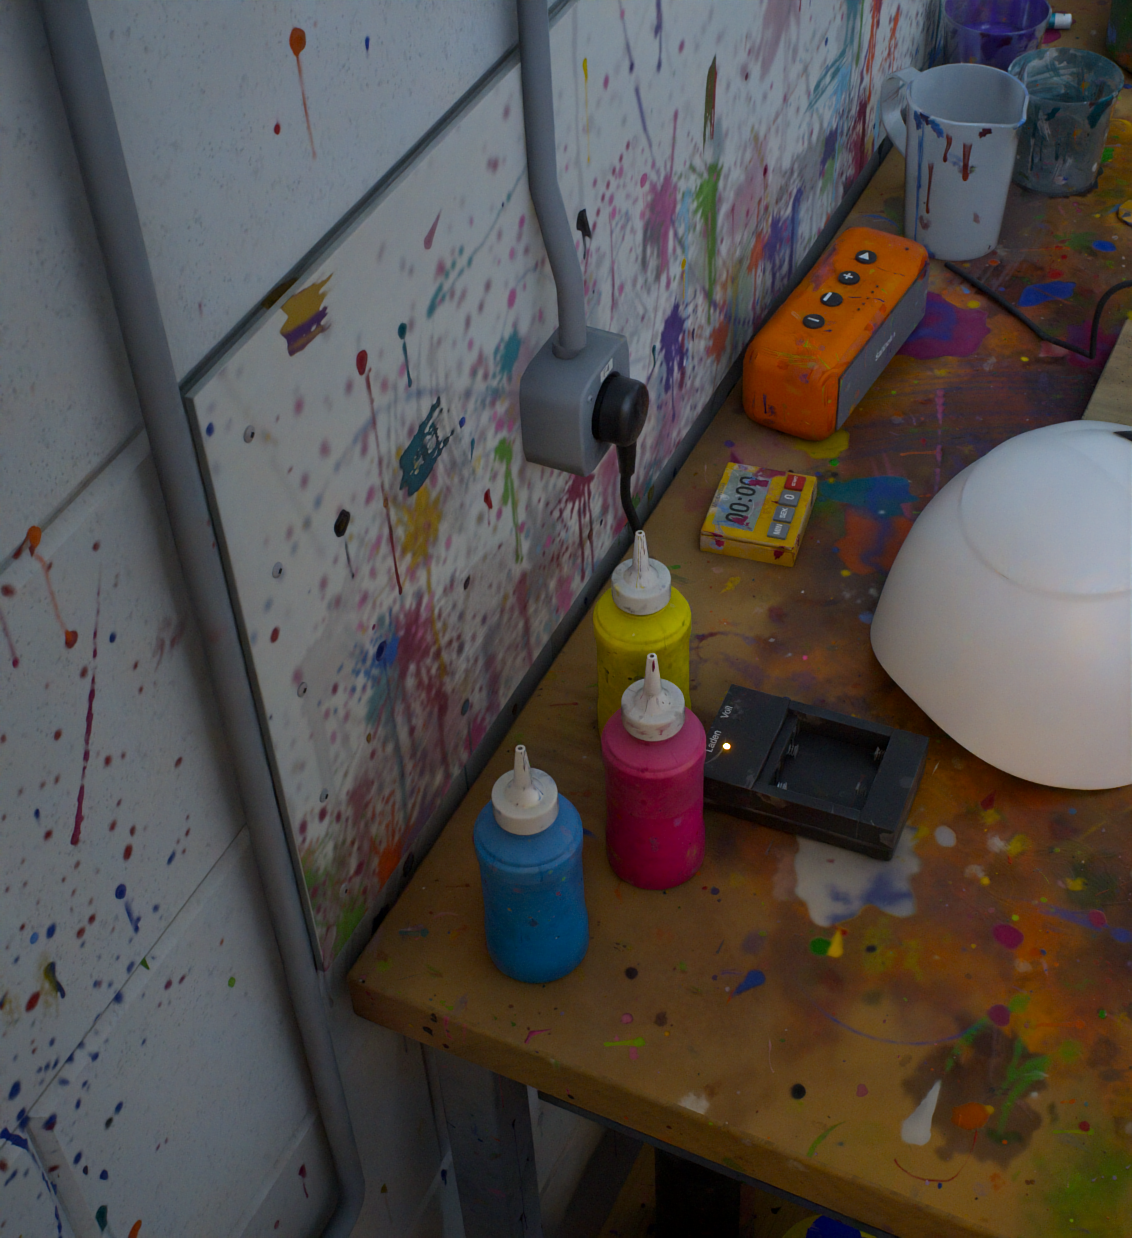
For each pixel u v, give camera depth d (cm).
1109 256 152.4
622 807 105.1
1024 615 108.8
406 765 106.8
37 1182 83.7
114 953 84.3
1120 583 107.2
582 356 107.3
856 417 139.1
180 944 89.7
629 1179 166.2
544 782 98.2
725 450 137.0
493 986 104.8
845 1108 98.6
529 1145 123.6
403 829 109.0
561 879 99.4
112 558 75.6
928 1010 102.6
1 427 67.2
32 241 65.9
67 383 70.0
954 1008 102.7
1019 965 104.5
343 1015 110.0
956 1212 94.2
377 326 89.3
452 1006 104.0
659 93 113.8
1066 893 107.8
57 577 72.6
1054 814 111.9
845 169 156.0
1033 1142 96.8
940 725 113.8
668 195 120.0
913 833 111.3
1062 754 110.8
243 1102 100.9
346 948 107.8
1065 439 113.3
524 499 112.0
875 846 109.1
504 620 114.4
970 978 104.0
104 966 83.8
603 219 111.2
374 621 97.9
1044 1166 95.8
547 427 107.6
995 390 140.7
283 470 85.0
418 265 91.4
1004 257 152.9
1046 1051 100.5
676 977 104.8
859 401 138.0
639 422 108.9
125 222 67.2
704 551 129.4
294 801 95.1
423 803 110.7
